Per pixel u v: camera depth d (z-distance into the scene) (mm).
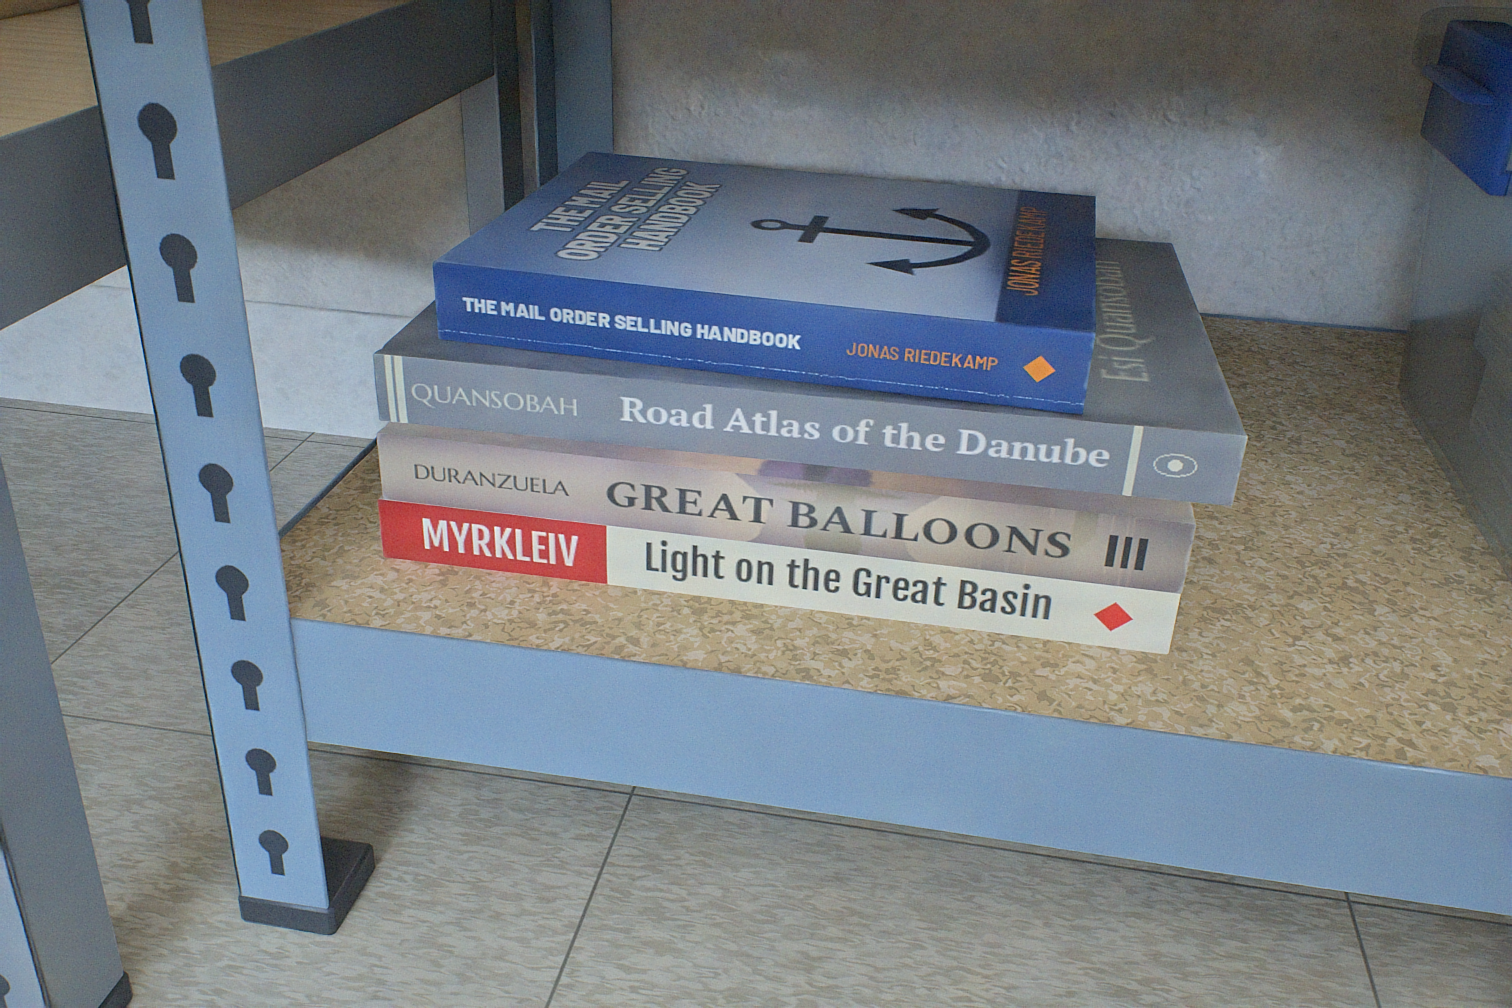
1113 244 636
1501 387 609
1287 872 444
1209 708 444
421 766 622
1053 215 567
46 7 586
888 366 464
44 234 412
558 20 776
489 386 482
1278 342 750
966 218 560
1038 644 473
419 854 572
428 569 503
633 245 511
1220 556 534
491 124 809
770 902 554
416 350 490
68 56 503
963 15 754
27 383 954
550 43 777
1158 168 772
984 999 515
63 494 839
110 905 541
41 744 433
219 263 410
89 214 431
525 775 619
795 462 477
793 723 452
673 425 478
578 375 475
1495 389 616
